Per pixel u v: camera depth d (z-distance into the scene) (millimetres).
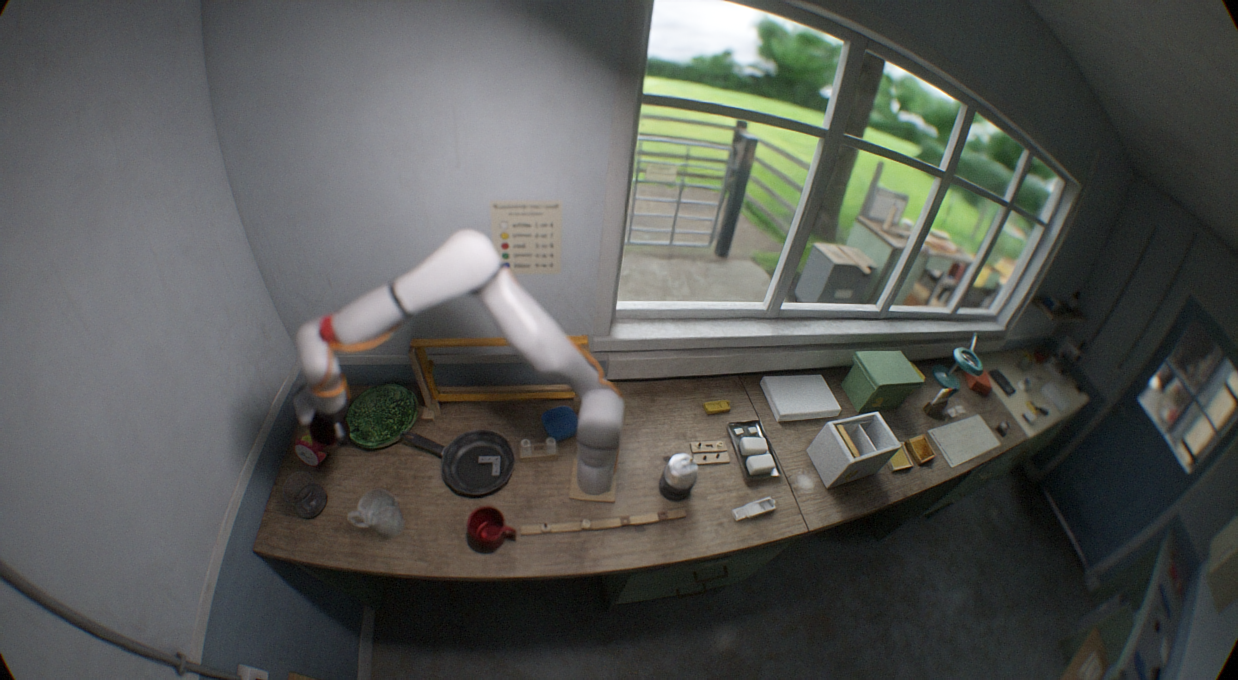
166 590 318
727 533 901
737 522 926
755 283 3680
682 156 5459
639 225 4419
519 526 869
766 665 1224
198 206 531
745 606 1448
